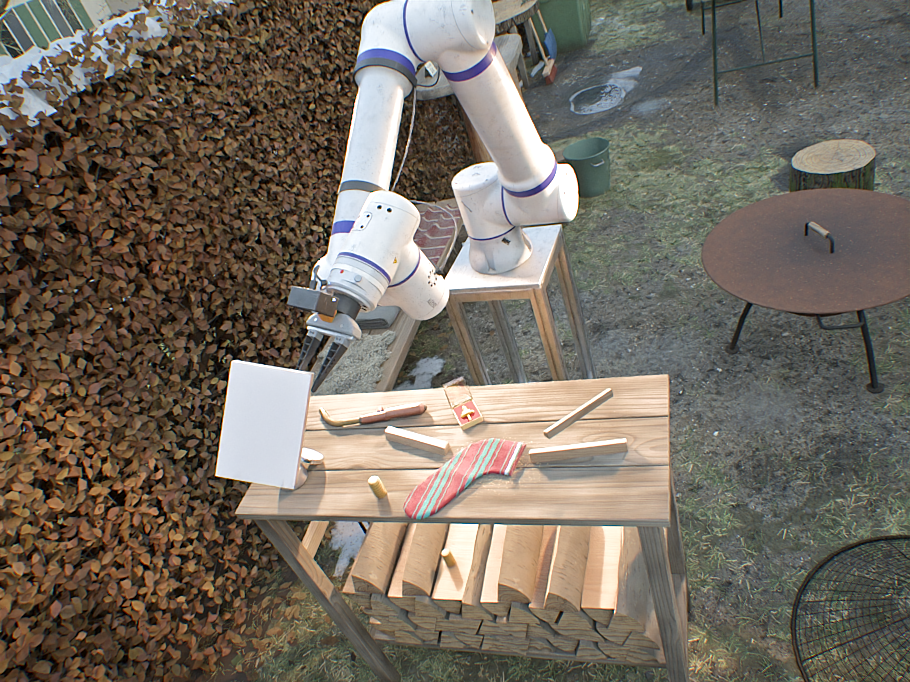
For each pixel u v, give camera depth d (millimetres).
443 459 1388
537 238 2077
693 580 1939
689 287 3005
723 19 5751
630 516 1147
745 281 2209
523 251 1976
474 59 1383
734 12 5813
